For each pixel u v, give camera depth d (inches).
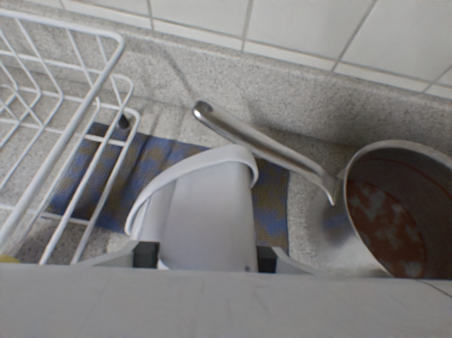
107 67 7.70
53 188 9.72
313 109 11.71
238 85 11.40
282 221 10.86
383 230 11.11
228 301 2.20
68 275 2.43
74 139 11.94
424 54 9.19
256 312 2.07
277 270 4.13
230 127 8.05
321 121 12.29
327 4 8.44
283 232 10.62
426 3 7.82
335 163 12.91
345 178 8.23
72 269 2.58
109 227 9.95
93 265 3.30
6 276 2.33
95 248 9.63
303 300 2.30
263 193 11.47
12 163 11.00
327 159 12.99
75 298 2.08
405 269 10.34
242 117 13.30
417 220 11.26
